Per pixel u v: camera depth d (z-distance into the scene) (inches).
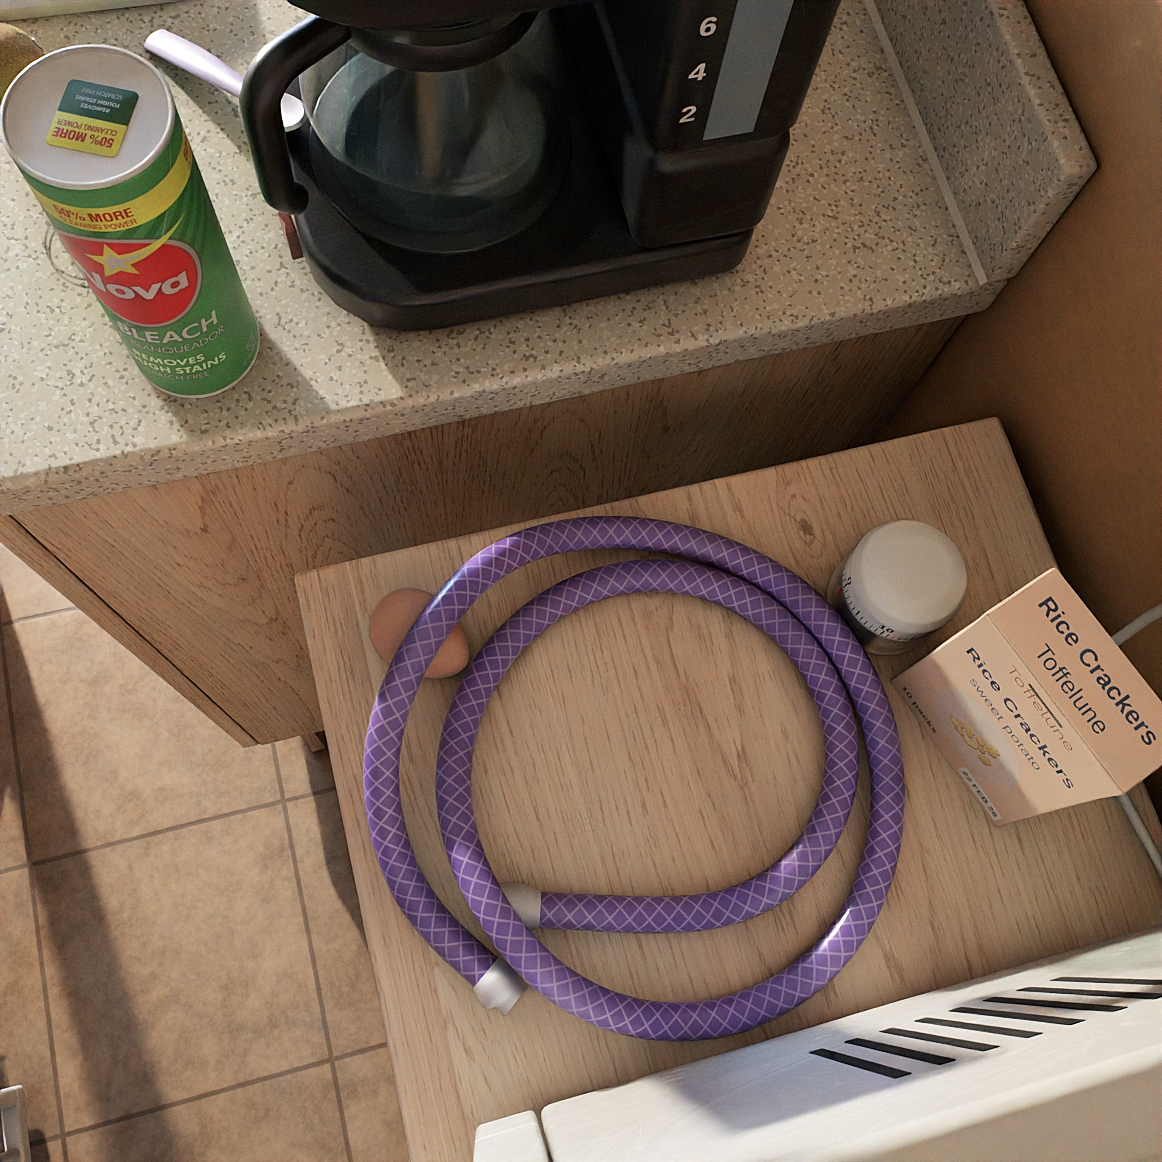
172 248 19.67
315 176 24.26
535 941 22.11
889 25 27.93
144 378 24.30
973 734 23.36
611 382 26.08
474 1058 22.72
